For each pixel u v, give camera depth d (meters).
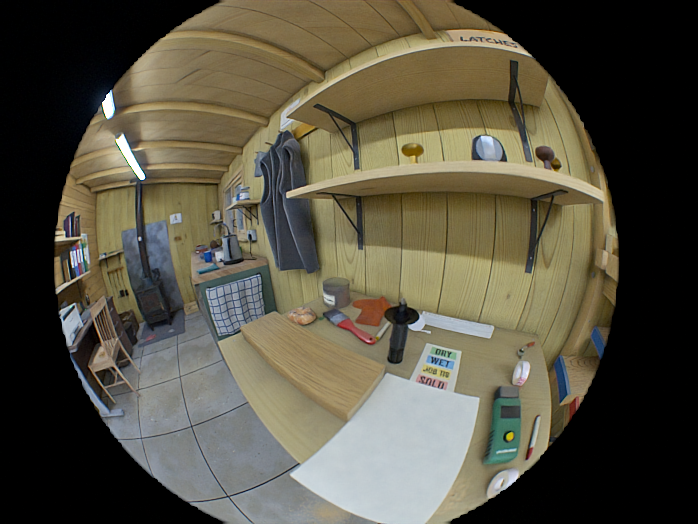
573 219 0.119
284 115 0.805
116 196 0.894
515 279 0.306
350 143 0.581
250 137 1.167
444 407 0.193
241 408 0.799
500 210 0.310
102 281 0.787
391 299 0.622
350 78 0.276
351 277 0.736
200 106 0.541
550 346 0.188
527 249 0.268
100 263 0.768
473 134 0.293
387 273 0.613
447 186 0.334
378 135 0.497
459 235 0.414
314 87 0.604
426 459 0.107
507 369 0.204
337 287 0.584
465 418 0.152
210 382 0.953
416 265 0.530
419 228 0.496
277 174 0.751
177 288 1.991
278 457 0.490
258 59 0.361
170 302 1.889
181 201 1.899
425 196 0.458
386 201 0.552
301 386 0.259
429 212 0.462
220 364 1.186
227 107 0.681
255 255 1.463
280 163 0.712
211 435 0.497
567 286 0.158
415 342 0.391
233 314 1.028
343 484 0.090
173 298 1.934
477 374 0.235
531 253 0.258
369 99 0.373
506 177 0.163
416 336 0.414
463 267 0.422
